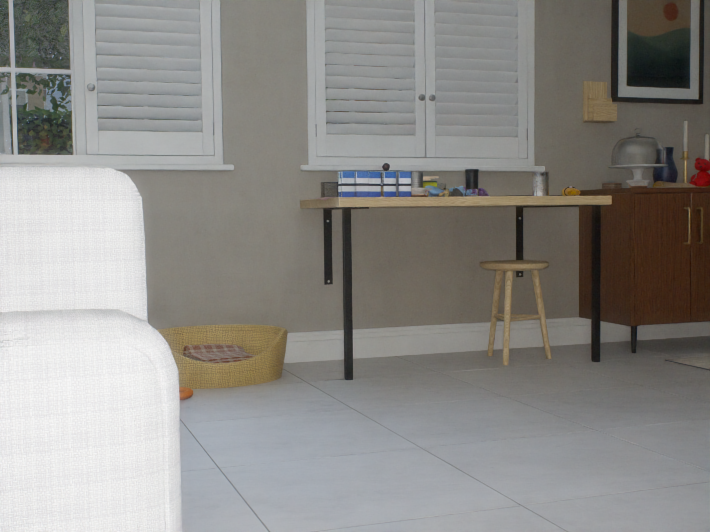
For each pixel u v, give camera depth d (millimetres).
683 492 2338
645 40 5013
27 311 811
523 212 4853
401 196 4056
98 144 4159
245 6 4335
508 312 4337
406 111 4651
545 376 4015
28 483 731
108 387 749
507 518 2156
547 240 4907
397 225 4630
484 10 4745
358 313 4586
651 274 4580
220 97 4319
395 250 4633
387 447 2827
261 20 4362
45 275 857
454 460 2668
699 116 5178
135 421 759
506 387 3773
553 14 4855
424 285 4693
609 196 4317
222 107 4323
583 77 4930
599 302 4368
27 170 868
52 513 738
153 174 4236
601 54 4958
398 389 3759
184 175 4281
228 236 4360
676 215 4610
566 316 4965
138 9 4185
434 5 4650
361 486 2425
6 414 723
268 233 4421
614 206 4646
